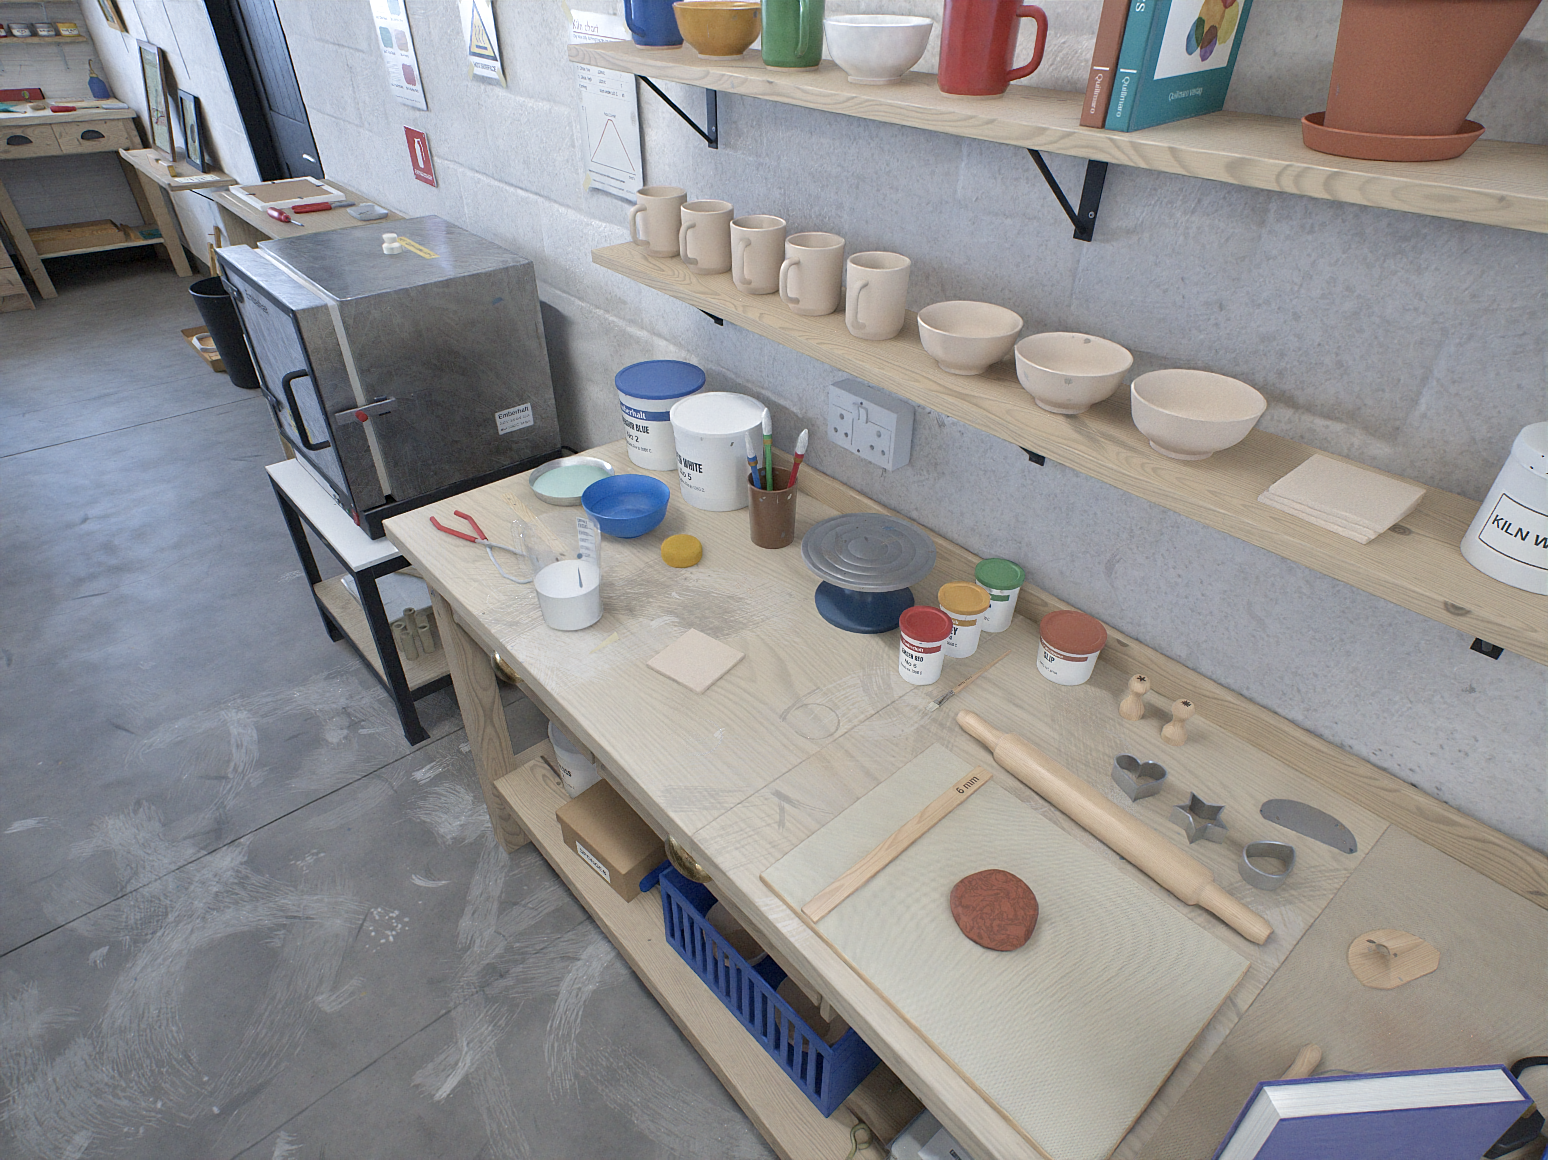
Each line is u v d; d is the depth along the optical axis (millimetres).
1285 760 1133
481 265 1969
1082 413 1051
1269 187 742
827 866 992
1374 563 804
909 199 1282
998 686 1247
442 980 1813
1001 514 1371
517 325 2046
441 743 2333
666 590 1424
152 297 5042
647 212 1499
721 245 1439
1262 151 759
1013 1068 820
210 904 1955
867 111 1014
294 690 2493
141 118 4923
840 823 1039
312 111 2959
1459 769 1014
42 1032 1740
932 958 905
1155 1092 808
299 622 2735
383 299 1832
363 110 2633
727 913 1621
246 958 1854
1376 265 893
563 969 1831
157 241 5238
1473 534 801
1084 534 1271
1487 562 786
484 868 2025
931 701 1222
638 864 1641
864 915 943
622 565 1480
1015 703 1220
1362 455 967
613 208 1854
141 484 3394
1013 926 910
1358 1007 883
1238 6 855
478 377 2040
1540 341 823
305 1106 1627
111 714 2418
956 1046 835
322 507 2197
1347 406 959
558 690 1236
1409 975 906
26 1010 1774
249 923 1918
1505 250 817
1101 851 1026
